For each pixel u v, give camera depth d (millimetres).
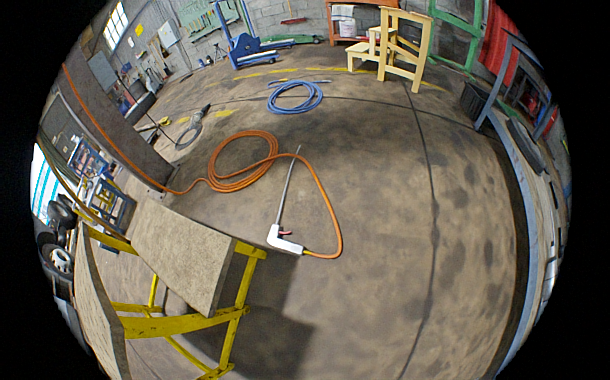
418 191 580
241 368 343
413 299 397
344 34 1541
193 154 937
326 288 482
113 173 1323
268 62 1527
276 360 363
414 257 468
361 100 918
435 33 1097
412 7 907
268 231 612
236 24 1810
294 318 444
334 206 618
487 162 554
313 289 487
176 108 1535
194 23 1595
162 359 308
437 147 663
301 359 359
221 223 660
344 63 1270
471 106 676
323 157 736
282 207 651
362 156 706
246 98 1160
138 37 1428
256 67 1569
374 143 732
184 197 773
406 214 549
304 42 1835
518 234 306
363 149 724
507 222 372
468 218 468
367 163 684
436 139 688
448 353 217
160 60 2387
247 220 648
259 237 605
